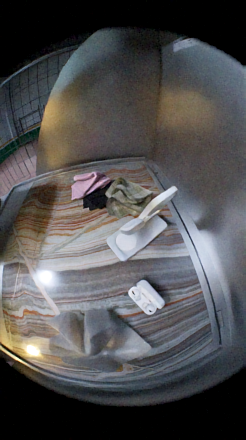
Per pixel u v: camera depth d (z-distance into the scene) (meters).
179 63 0.092
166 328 0.147
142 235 0.261
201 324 0.140
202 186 0.247
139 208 0.309
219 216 0.207
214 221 0.224
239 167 0.130
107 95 0.266
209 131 0.167
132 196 0.309
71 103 0.256
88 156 0.465
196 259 0.235
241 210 0.146
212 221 0.231
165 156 0.398
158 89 0.258
